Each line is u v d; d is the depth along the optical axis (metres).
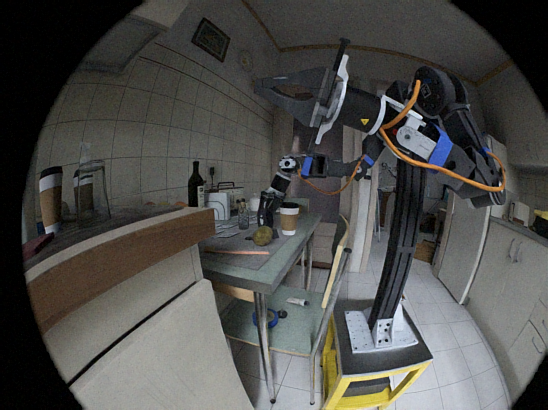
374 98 0.160
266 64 1.268
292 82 0.161
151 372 0.117
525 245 0.419
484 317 0.765
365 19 0.703
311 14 0.762
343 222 0.614
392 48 1.067
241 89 1.045
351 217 1.808
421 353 0.392
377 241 3.046
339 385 0.390
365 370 0.379
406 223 0.413
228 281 0.359
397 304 0.472
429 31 0.486
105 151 0.316
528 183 0.505
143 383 0.097
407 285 1.632
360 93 0.158
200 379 0.206
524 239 0.433
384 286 0.477
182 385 0.162
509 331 0.382
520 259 0.460
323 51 1.339
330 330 0.729
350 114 0.173
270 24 0.926
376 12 0.544
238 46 0.796
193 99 0.671
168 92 0.500
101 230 0.098
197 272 0.251
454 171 0.174
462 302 1.108
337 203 1.907
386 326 0.491
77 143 0.173
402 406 0.474
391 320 0.483
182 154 0.730
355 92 0.157
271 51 1.263
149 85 0.380
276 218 0.884
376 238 3.217
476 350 0.602
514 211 0.638
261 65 1.193
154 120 0.498
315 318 0.644
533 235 0.332
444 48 0.612
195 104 0.699
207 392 0.214
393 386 0.618
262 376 0.741
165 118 0.553
